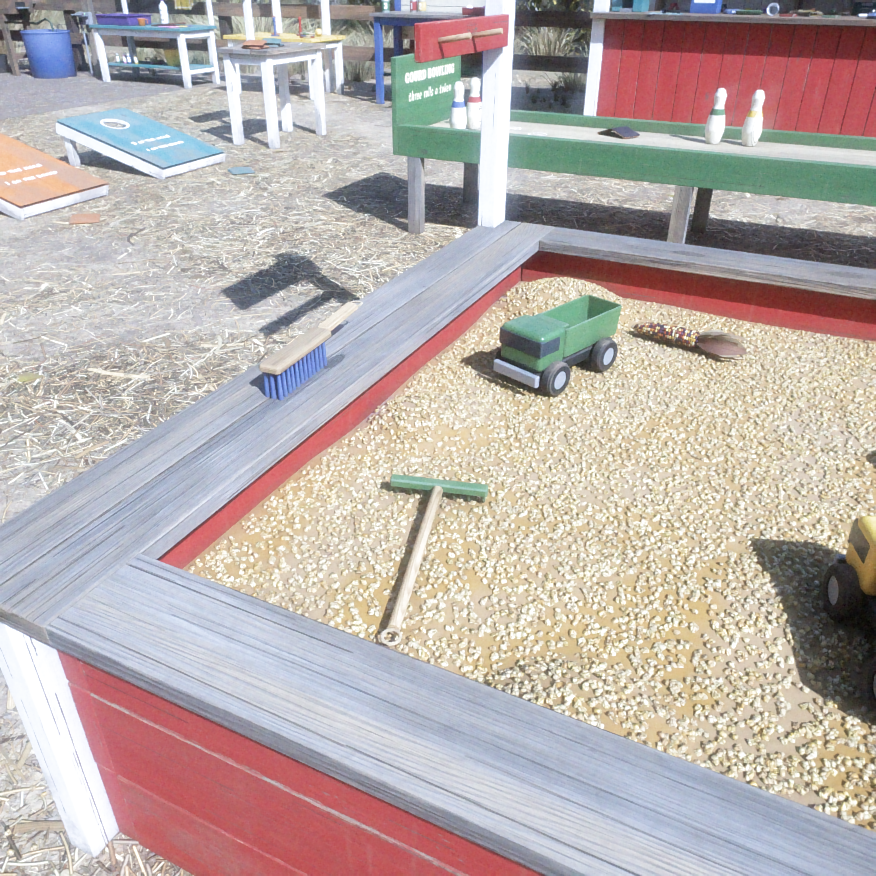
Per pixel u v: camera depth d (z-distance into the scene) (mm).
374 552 1153
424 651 996
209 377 2527
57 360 2630
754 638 1017
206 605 864
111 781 1113
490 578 1109
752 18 4993
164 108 7431
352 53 8340
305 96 8196
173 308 3040
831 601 1037
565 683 922
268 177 4975
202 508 1034
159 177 4910
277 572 1111
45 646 975
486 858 772
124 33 8708
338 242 3792
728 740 892
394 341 1484
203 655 801
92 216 4080
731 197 4597
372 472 1336
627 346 1791
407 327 1543
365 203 4431
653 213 4281
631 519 1221
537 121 4061
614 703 886
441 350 1788
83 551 943
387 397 1592
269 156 5538
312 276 3367
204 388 2460
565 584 1095
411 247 3729
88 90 8478
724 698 943
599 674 945
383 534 1186
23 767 1289
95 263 3500
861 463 1375
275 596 1068
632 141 3636
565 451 1399
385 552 1153
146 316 2968
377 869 881
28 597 874
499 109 1994
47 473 2040
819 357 1767
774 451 1406
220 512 1172
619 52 5525
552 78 9711
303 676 778
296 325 2901
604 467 1357
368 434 1466
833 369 1695
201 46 9119
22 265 3471
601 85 5678
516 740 715
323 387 1318
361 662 794
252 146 5849
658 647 1005
